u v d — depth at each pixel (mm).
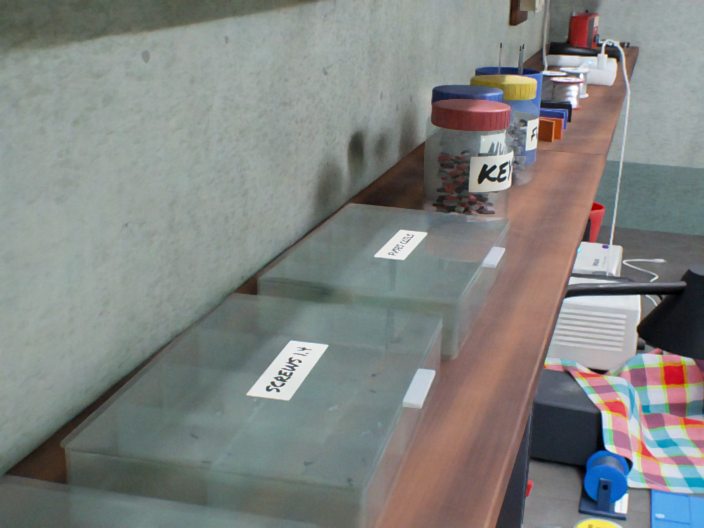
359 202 998
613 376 1635
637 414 1527
